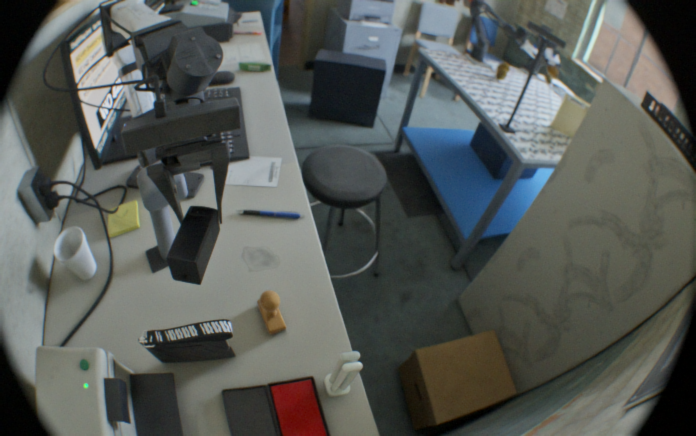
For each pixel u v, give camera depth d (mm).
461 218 1717
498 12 2898
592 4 1854
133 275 531
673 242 507
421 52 1762
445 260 1818
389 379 1354
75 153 644
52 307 438
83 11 523
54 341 398
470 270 1796
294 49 3451
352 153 1306
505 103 1459
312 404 437
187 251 356
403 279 1704
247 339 501
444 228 1973
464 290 1705
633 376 270
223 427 400
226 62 1114
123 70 464
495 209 1395
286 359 491
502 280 1307
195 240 370
